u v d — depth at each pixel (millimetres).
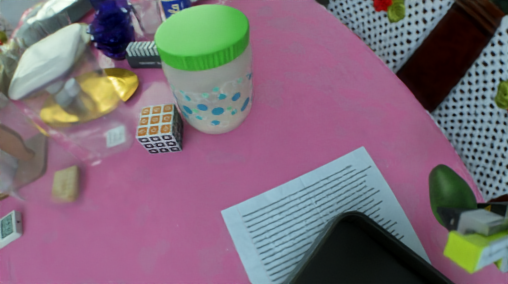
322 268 280
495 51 382
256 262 289
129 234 307
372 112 393
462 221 145
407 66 1159
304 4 544
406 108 386
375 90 411
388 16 574
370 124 382
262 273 283
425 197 319
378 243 290
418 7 457
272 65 447
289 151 362
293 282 241
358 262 281
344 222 306
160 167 354
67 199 310
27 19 579
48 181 344
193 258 294
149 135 314
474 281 247
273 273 282
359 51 454
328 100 406
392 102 396
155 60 432
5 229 278
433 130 360
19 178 332
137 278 279
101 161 361
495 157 491
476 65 460
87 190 337
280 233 306
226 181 342
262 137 374
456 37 776
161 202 329
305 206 322
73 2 518
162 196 333
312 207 321
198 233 309
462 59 797
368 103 401
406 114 382
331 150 361
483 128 511
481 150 572
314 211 318
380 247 288
